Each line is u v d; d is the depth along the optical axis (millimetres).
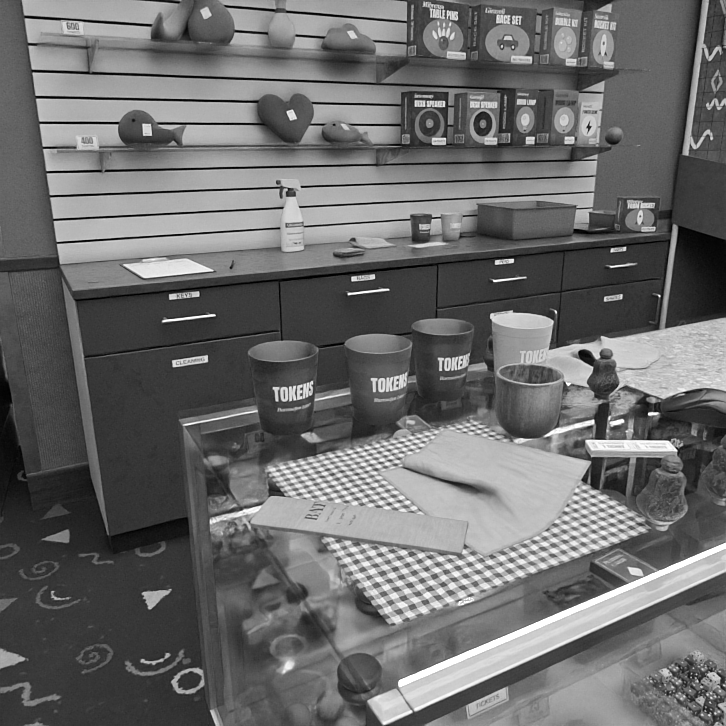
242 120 2404
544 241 2708
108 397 1991
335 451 824
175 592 2008
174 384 2075
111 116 2203
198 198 2405
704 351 1203
